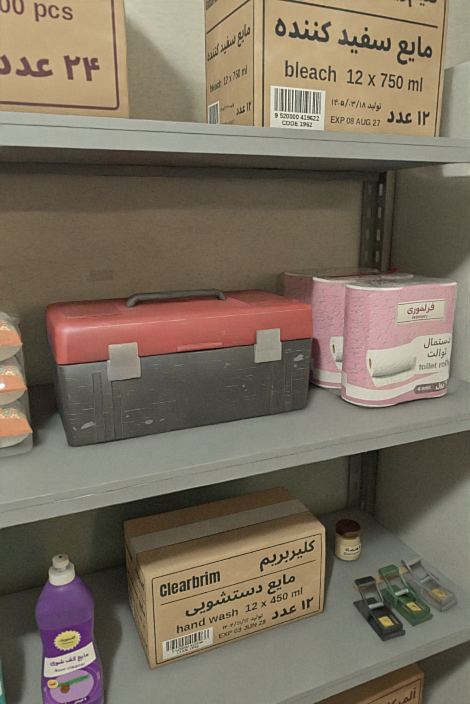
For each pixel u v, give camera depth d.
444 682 1.273
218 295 0.886
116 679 0.904
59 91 0.583
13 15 0.552
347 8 0.799
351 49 0.816
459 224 1.091
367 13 0.815
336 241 1.234
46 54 0.570
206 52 0.908
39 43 0.566
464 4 1.226
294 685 0.891
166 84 1.012
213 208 1.102
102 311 0.788
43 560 1.129
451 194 1.102
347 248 1.250
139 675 0.912
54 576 0.773
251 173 1.101
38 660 0.944
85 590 0.799
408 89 0.877
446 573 1.229
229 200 1.112
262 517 1.036
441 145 0.743
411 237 1.223
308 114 0.812
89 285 1.040
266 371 0.848
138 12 0.966
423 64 0.879
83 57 0.583
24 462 0.716
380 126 0.870
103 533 1.169
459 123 1.065
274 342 0.833
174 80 1.016
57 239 0.998
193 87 1.033
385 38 0.837
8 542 1.091
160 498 1.205
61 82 0.582
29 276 0.994
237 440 0.780
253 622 0.984
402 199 1.237
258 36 0.754
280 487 1.148
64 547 1.141
